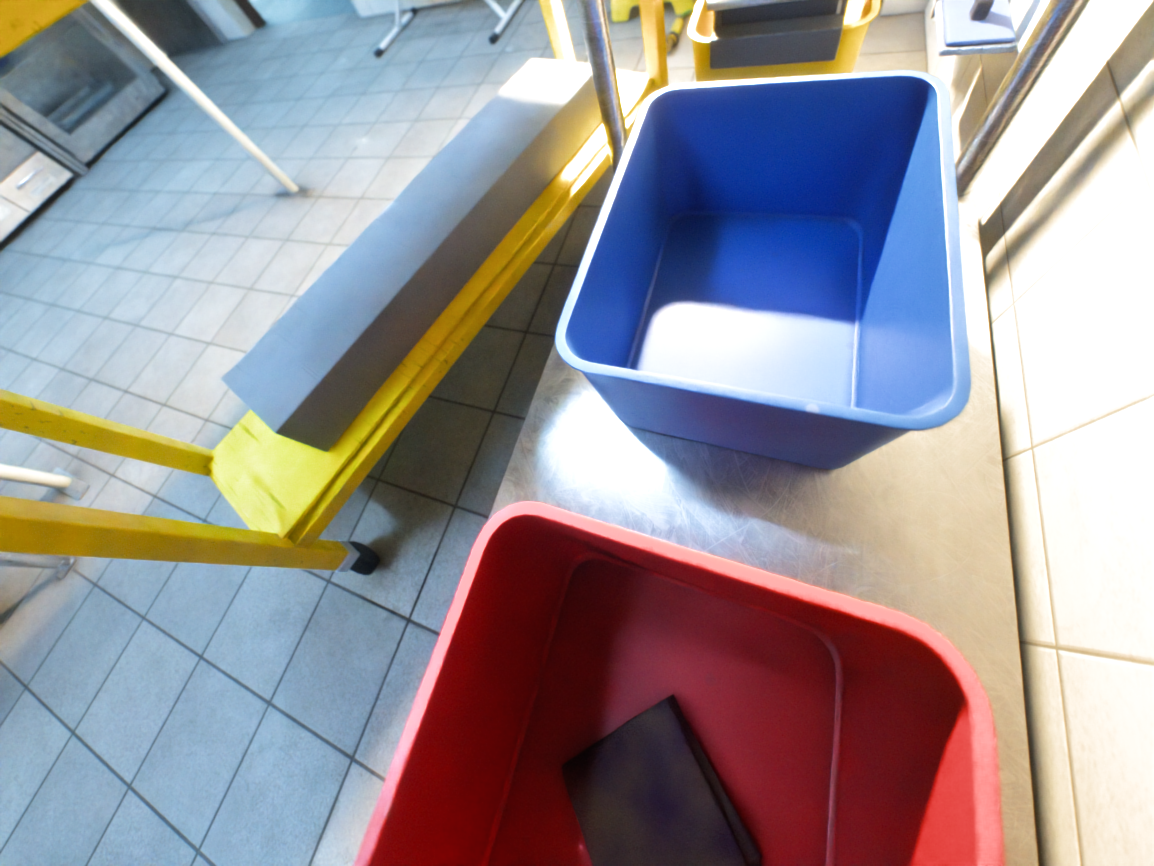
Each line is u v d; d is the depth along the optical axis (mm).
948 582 440
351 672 722
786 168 636
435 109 1571
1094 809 335
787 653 440
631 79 973
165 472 1041
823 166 616
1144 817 298
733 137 620
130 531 447
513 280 806
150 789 708
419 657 708
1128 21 438
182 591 873
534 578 446
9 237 1990
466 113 1504
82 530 413
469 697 359
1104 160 441
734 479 537
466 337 761
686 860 377
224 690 757
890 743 317
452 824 359
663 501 545
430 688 312
